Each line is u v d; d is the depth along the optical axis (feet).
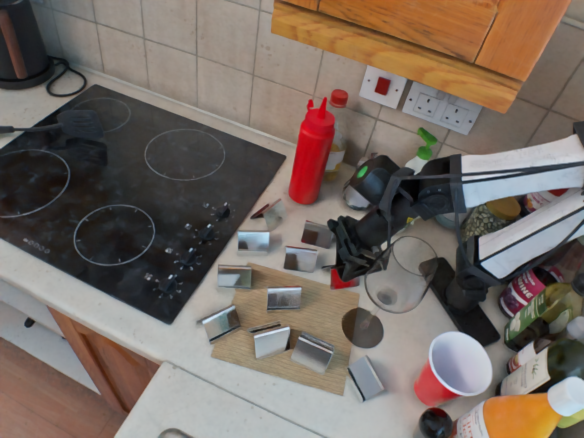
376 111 2.985
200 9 2.960
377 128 3.073
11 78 3.396
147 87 3.669
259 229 2.829
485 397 2.263
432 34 1.496
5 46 3.196
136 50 3.435
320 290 2.569
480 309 2.618
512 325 2.465
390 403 2.170
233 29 2.973
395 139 3.076
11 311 4.613
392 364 2.321
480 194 1.929
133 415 1.940
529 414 1.491
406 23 1.505
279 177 3.200
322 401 2.127
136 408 1.964
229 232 2.748
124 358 2.683
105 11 3.279
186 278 2.469
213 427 1.964
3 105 3.293
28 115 3.253
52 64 3.656
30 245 2.444
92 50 3.618
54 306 2.295
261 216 2.910
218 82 3.342
